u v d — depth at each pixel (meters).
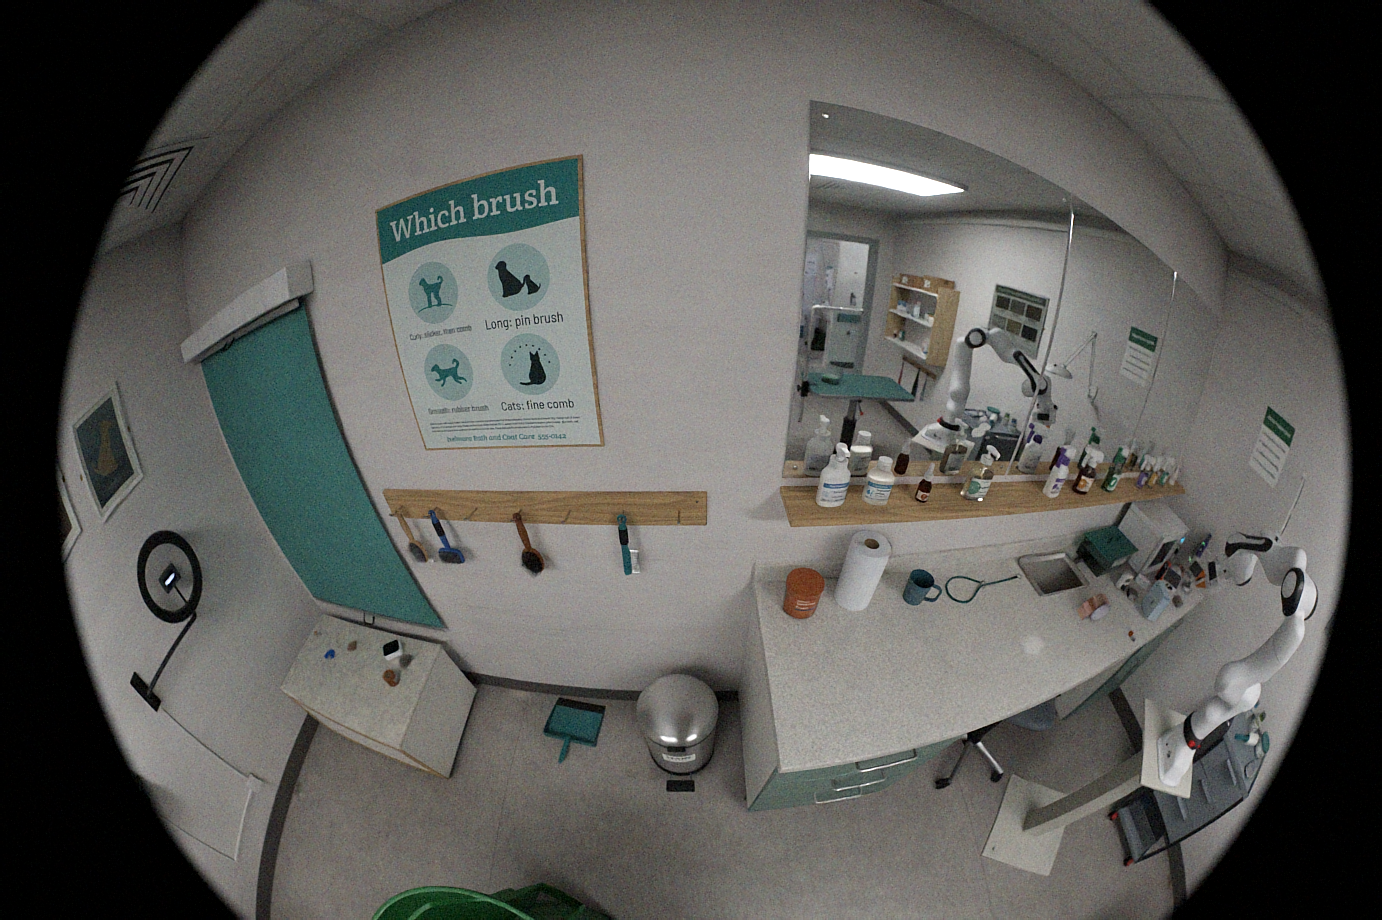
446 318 0.696
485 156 0.527
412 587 1.159
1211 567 0.498
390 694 1.051
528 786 1.187
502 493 0.940
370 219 0.549
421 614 1.251
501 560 1.097
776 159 0.570
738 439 0.891
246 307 0.494
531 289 0.683
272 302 0.513
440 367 0.755
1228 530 0.607
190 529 0.583
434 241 0.601
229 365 0.627
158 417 0.398
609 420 0.857
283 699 0.918
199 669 0.458
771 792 0.876
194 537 0.602
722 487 0.963
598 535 1.041
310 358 0.682
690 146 0.556
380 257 0.597
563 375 0.786
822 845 1.005
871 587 0.966
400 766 1.097
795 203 0.617
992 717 0.675
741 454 0.913
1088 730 1.090
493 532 1.034
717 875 0.926
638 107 0.507
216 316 0.468
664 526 1.027
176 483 0.516
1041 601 0.961
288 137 0.333
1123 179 0.434
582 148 0.545
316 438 0.813
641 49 0.433
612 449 0.898
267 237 0.478
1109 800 0.483
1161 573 0.868
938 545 1.111
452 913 0.414
